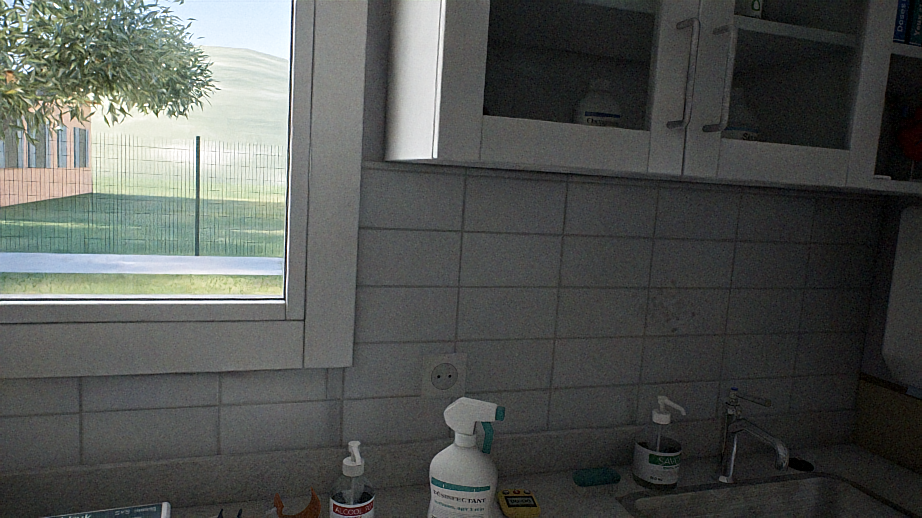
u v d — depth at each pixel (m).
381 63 1.034
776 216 1.319
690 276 1.272
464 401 0.938
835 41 0.943
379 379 1.099
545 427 1.215
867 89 0.929
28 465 0.947
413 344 1.109
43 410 0.943
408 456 1.122
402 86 0.922
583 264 1.193
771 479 1.243
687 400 1.312
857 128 0.933
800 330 1.382
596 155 0.806
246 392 1.031
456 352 1.137
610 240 1.204
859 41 0.924
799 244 1.348
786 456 1.090
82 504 0.966
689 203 1.248
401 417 1.121
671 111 0.832
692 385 1.311
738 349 1.336
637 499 1.138
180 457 1.013
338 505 0.940
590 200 1.179
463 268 1.119
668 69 0.822
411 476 1.129
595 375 1.234
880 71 0.932
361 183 1.043
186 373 0.999
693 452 1.320
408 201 1.072
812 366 1.407
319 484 1.078
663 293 1.258
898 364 1.178
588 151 0.802
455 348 1.136
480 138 0.755
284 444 1.062
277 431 1.056
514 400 1.186
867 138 0.942
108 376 0.964
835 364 1.428
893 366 1.193
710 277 1.288
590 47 1.067
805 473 1.280
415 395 1.124
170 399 0.996
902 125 1.188
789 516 1.262
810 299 1.378
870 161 0.950
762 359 1.359
